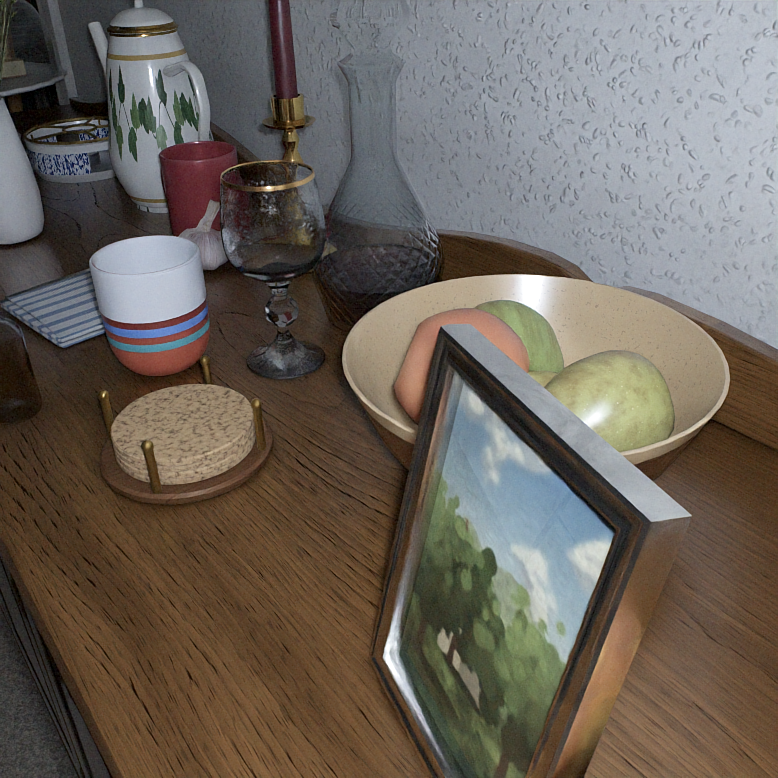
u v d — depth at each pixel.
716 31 0.509
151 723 0.374
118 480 0.519
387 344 0.553
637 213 0.604
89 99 1.517
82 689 0.394
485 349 0.304
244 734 0.368
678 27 0.529
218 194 0.853
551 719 0.264
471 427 0.318
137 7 0.904
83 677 0.398
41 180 1.118
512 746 0.300
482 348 0.305
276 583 0.449
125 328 0.607
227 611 0.432
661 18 0.536
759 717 0.369
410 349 0.434
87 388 0.634
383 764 0.354
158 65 0.903
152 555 0.470
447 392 0.322
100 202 1.029
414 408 0.436
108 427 0.552
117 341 0.619
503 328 0.433
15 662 1.485
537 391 0.279
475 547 0.319
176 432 0.529
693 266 0.580
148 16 0.893
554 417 0.263
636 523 0.225
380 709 0.378
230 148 0.883
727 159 0.532
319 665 0.400
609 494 0.232
